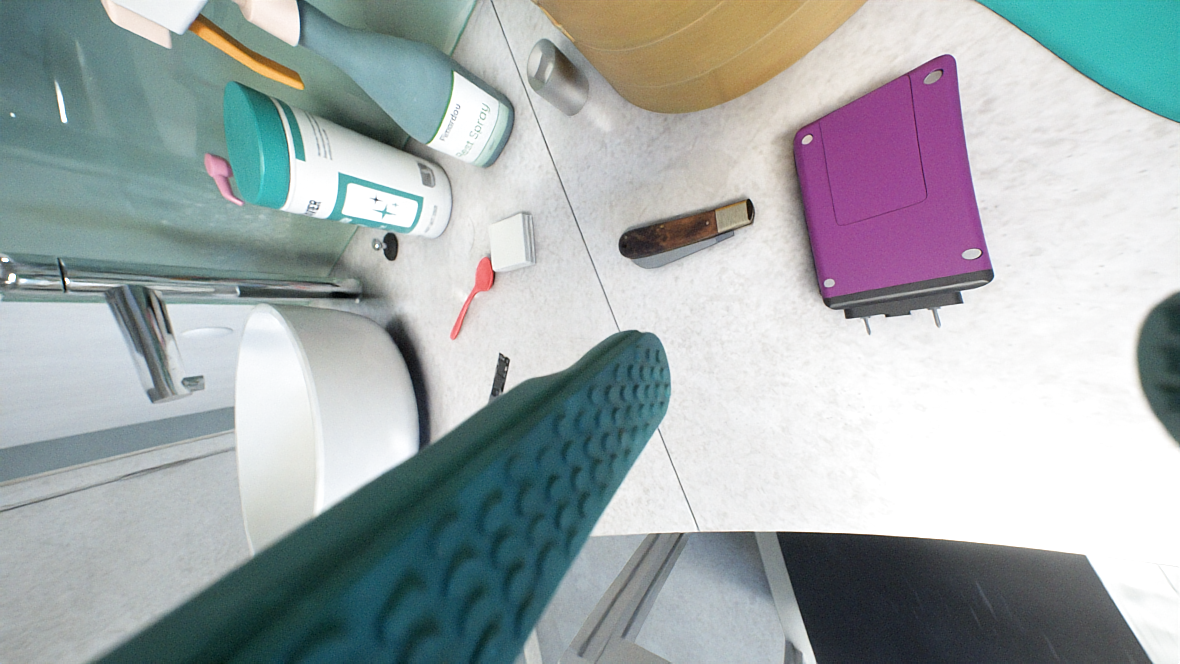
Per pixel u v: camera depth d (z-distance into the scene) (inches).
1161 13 6.25
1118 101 6.38
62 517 43.36
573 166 12.82
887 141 6.81
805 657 36.47
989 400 7.07
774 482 9.25
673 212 10.50
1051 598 24.96
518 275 15.10
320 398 15.60
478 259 16.85
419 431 19.80
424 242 19.91
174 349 18.78
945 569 27.13
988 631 26.52
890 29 7.66
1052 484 6.83
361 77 11.24
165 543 45.93
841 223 7.21
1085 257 6.49
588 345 12.87
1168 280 6.20
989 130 6.95
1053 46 6.65
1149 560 6.52
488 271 15.86
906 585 28.38
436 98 12.24
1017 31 6.85
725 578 46.46
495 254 15.00
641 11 6.76
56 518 43.19
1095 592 24.16
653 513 11.56
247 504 23.17
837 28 8.12
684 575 50.00
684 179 10.24
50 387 34.41
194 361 36.95
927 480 7.60
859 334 8.01
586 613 62.04
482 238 16.55
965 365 7.18
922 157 6.57
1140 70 6.29
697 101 9.43
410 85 11.78
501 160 15.31
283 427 25.40
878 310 7.11
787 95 8.64
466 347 17.96
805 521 8.91
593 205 12.35
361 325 19.69
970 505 7.34
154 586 44.80
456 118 13.02
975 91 7.05
